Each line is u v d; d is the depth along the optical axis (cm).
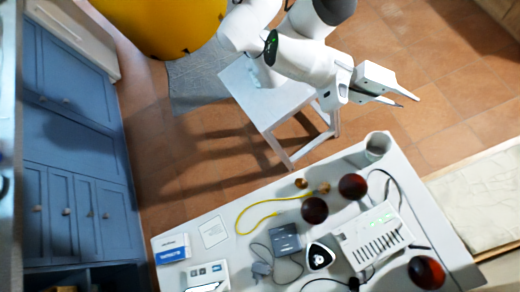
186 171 198.5
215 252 96.0
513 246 96.4
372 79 56.7
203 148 200.5
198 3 205.1
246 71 124.2
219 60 222.5
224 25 84.6
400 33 184.1
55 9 198.0
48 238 122.7
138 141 220.3
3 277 100.7
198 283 92.4
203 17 215.3
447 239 77.8
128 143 222.7
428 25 180.1
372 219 81.5
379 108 172.2
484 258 97.7
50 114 156.6
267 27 218.7
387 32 187.1
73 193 146.0
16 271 101.9
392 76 59.4
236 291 89.9
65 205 139.1
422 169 154.2
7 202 112.4
